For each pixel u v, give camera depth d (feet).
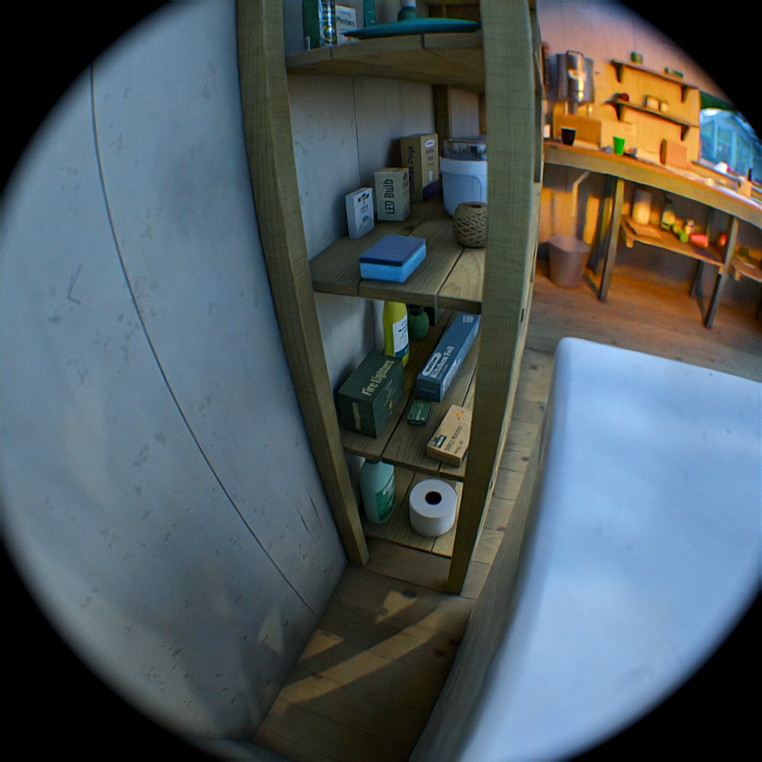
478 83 2.661
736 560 0.523
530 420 4.717
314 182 1.844
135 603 1.061
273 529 2.070
